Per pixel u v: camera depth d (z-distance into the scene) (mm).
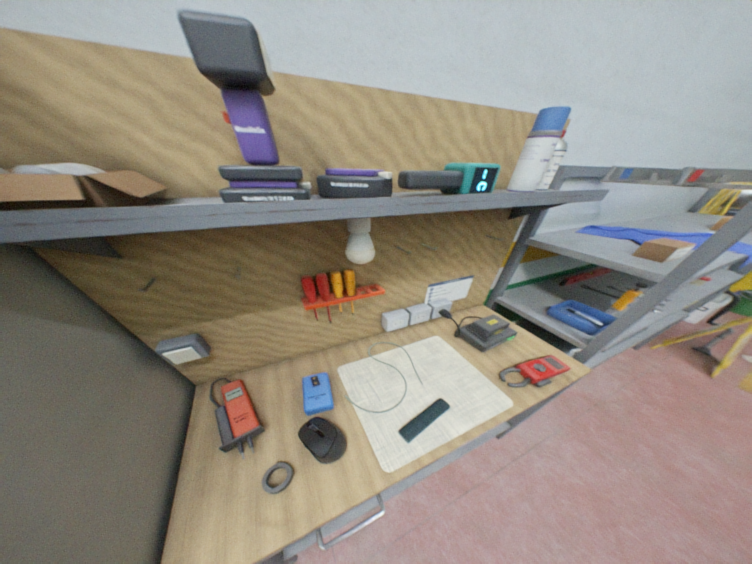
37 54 246
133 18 264
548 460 1150
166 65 284
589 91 580
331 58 352
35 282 340
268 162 305
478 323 797
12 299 304
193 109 317
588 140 689
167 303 473
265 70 239
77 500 297
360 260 450
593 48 512
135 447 407
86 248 323
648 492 1043
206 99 316
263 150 294
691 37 601
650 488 1057
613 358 1782
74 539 281
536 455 1169
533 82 506
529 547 885
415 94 414
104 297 419
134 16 264
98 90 276
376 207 340
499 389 664
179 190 366
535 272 1121
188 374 618
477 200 413
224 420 547
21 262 331
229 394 605
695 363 1752
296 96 351
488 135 525
